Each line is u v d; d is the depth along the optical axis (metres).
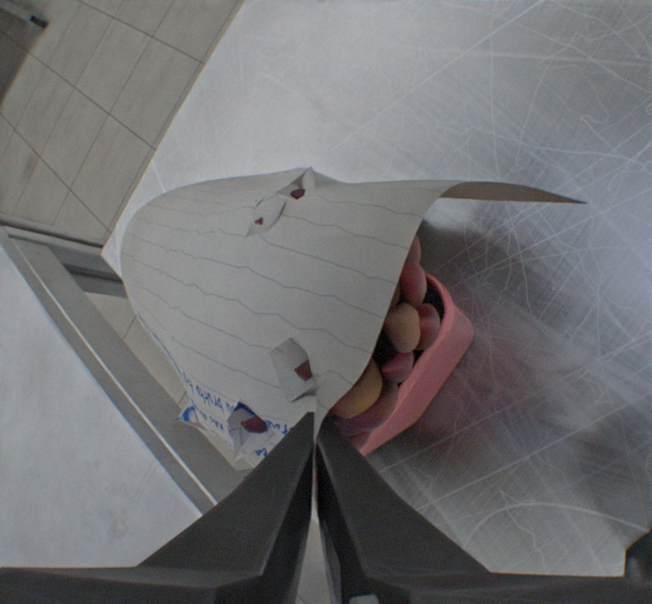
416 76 0.238
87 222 1.793
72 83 1.966
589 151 0.198
